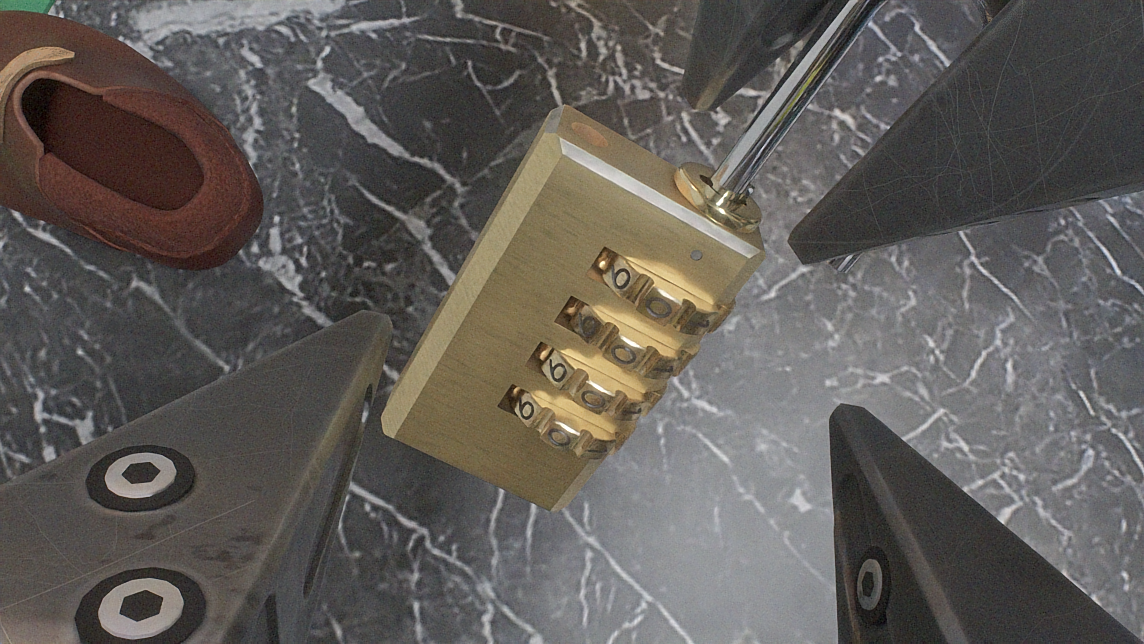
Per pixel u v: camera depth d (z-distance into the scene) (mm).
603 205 97
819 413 298
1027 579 82
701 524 288
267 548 65
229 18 315
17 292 290
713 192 99
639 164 101
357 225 302
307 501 73
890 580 85
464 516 284
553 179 96
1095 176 67
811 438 296
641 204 97
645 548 286
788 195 313
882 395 301
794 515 291
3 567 58
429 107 312
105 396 285
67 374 286
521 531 285
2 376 285
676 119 317
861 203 85
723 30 94
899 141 80
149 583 59
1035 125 69
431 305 298
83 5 312
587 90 317
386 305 297
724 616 283
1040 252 315
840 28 89
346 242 300
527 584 281
